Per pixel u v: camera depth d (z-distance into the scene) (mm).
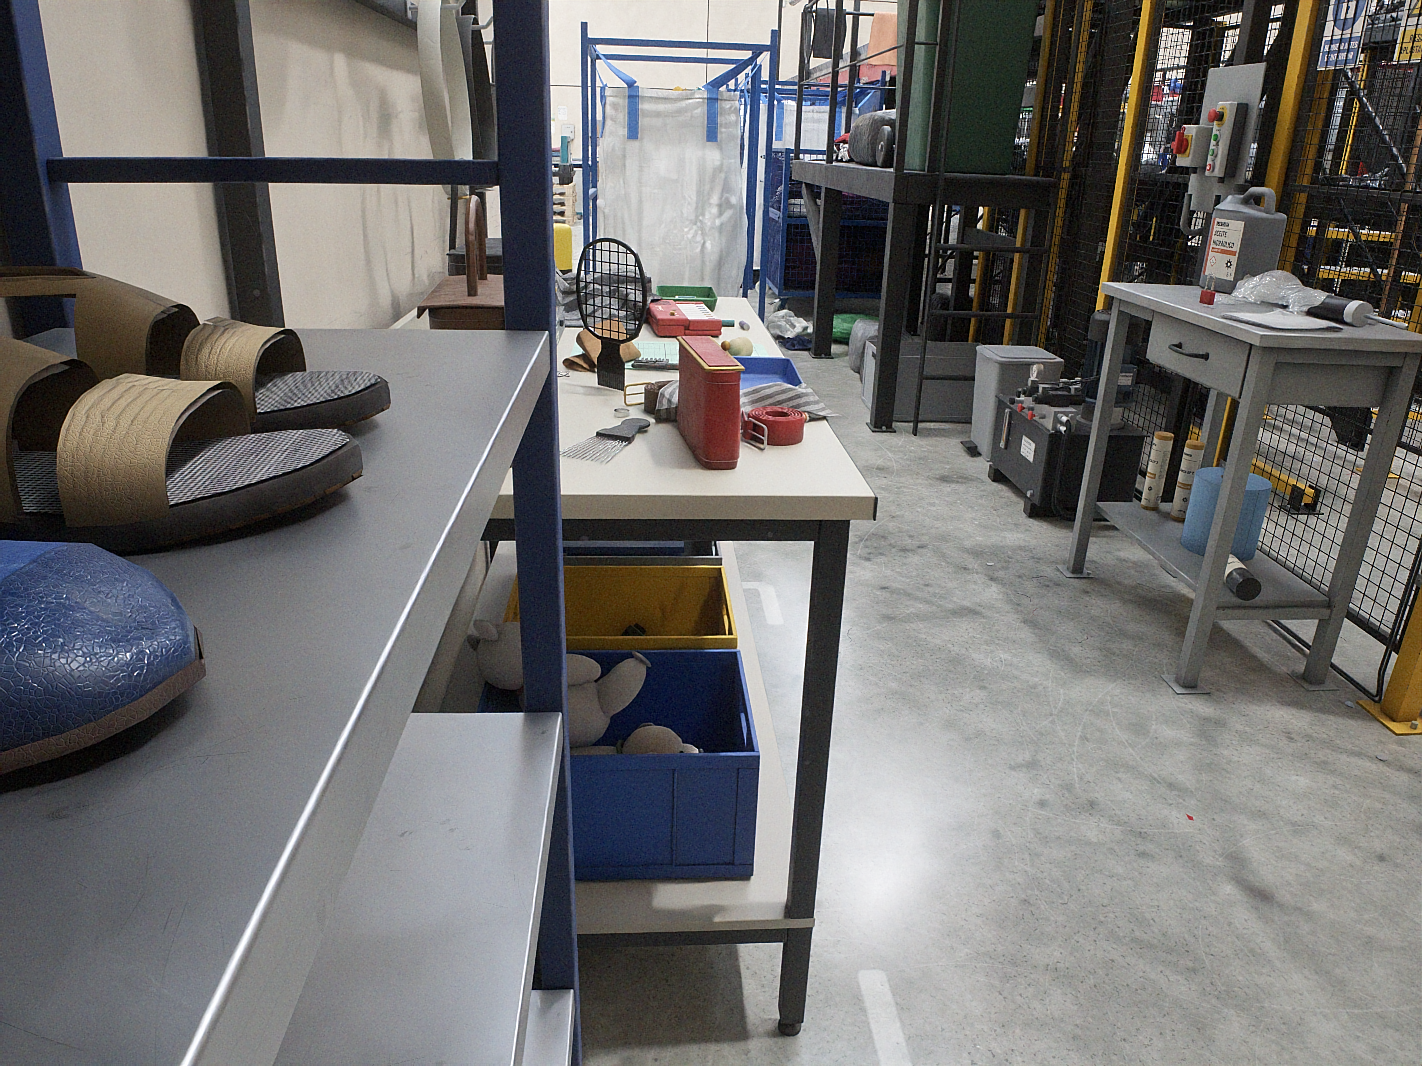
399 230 1662
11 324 623
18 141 583
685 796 1341
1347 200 5320
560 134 21511
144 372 386
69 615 197
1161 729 2234
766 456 1212
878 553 3165
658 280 6068
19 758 182
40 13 640
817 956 1572
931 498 3683
